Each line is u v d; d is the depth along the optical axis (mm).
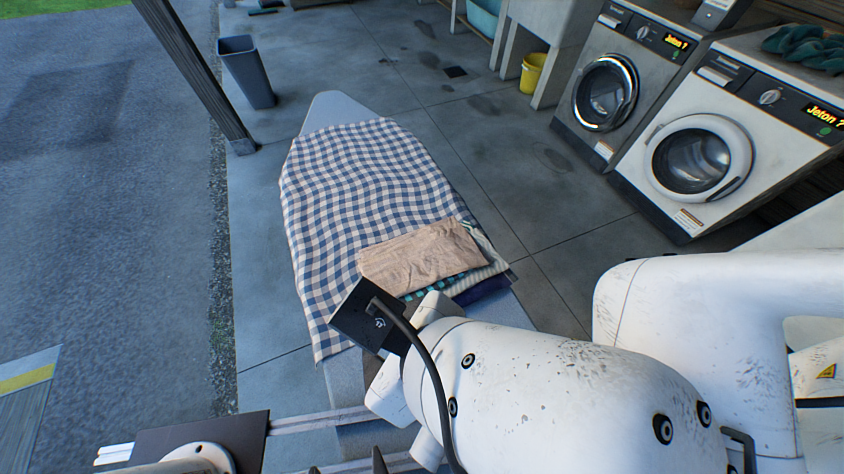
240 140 1945
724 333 115
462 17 3017
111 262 1545
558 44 1937
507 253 1605
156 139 2126
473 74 2717
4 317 1371
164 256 1570
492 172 1969
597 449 74
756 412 107
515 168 1995
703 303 120
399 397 209
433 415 141
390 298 205
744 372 111
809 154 1073
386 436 413
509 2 2286
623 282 144
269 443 1107
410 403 170
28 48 2899
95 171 1930
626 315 138
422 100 2457
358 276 555
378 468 278
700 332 118
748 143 1204
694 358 117
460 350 143
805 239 1144
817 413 189
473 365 127
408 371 173
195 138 2139
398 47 3012
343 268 564
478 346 136
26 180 1875
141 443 384
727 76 1208
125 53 2868
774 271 102
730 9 1190
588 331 1366
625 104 1573
